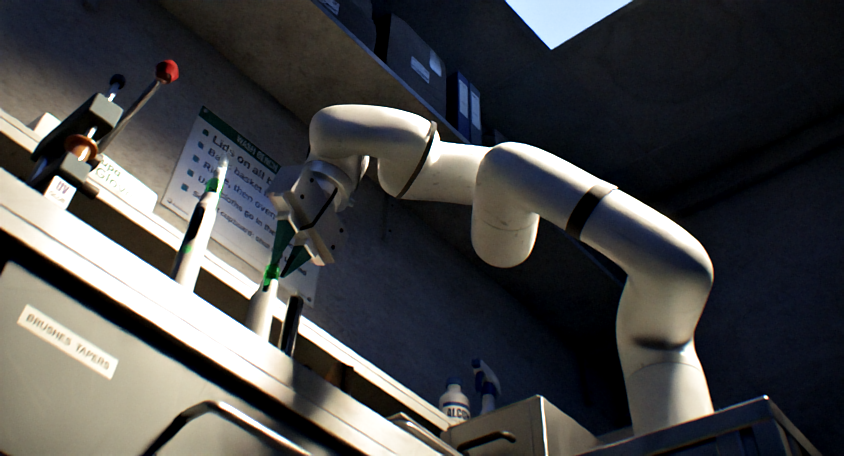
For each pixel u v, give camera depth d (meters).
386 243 2.036
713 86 2.635
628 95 2.690
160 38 1.787
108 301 0.619
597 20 2.506
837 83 2.583
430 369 1.911
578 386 2.431
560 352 2.457
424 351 1.930
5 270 0.572
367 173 2.136
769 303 2.426
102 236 0.642
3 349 0.540
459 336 2.079
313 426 0.711
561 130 2.814
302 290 1.706
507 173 0.863
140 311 0.630
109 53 1.641
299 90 1.975
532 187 0.843
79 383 0.569
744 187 2.756
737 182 2.751
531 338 2.364
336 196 0.995
